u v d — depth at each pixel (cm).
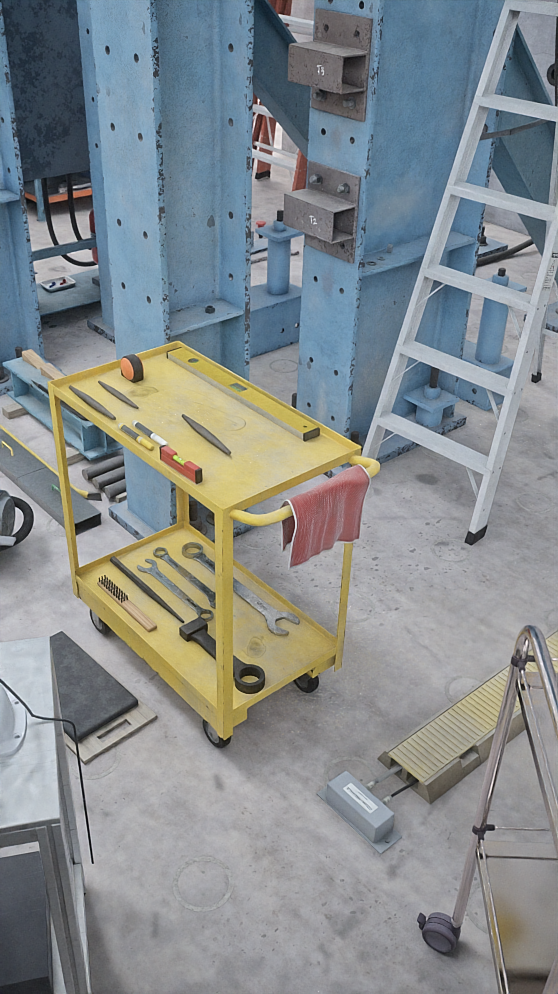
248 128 274.1
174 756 261.1
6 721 159.0
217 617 227.4
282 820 244.9
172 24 258.6
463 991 209.3
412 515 360.4
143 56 246.6
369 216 344.1
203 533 338.7
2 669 174.9
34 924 192.6
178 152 278.2
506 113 369.7
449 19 326.4
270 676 259.7
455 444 349.7
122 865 232.6
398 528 353.1
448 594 322.3
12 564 328.4
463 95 348.3
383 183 341.2
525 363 323.8
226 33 266.1
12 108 378.4
